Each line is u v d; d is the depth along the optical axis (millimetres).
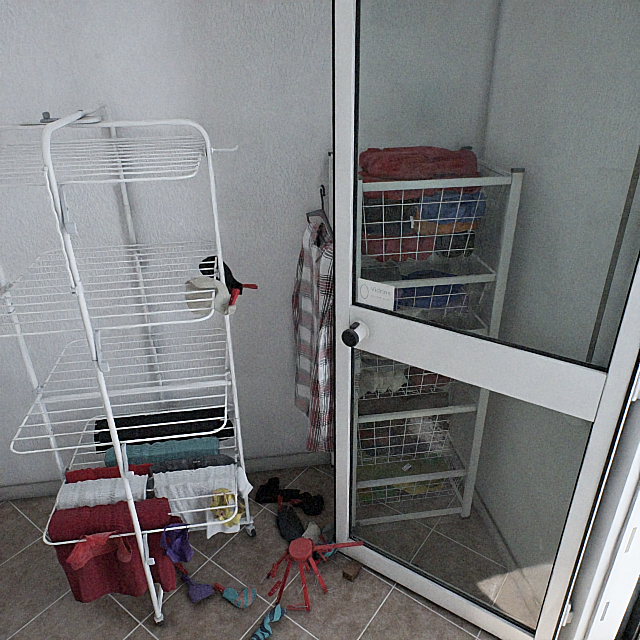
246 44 1678
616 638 1738
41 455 2263
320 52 1719
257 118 1782
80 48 1618
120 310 2019
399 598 1889
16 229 1830
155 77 1683
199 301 1577
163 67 1673
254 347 2177
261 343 2174
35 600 1901
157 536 1707
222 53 1680
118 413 2225
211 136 1786
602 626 1659
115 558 1714
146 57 1654
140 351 2110
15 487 2304
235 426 2082
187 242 1886
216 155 1816
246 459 2433
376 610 1850
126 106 1708
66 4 1563
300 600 1887
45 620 1834
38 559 2055
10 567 2025
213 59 1684
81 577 1715
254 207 1916
